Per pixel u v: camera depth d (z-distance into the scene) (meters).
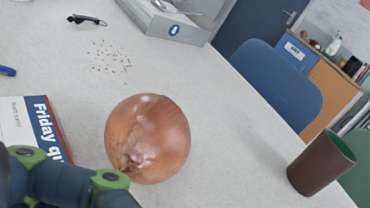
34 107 0.193
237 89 0.497
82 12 0.414
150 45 0.446
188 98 0.357
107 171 0.080
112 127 0.166
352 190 0.686
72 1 0.433
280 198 0.275
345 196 0.371
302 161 0.303
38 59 0.253
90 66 0.294
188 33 0.540
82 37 0.342
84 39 0.340
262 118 0.444
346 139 0.719
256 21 2.525
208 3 2.733
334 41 1.775
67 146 0.188
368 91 1.659
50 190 0.068
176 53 0.481
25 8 0.325
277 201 0.268
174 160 0.163
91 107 0.239
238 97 0.464
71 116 0.215
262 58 0.799
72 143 0.193
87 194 0.069
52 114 0.197
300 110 0.679
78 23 0.366
